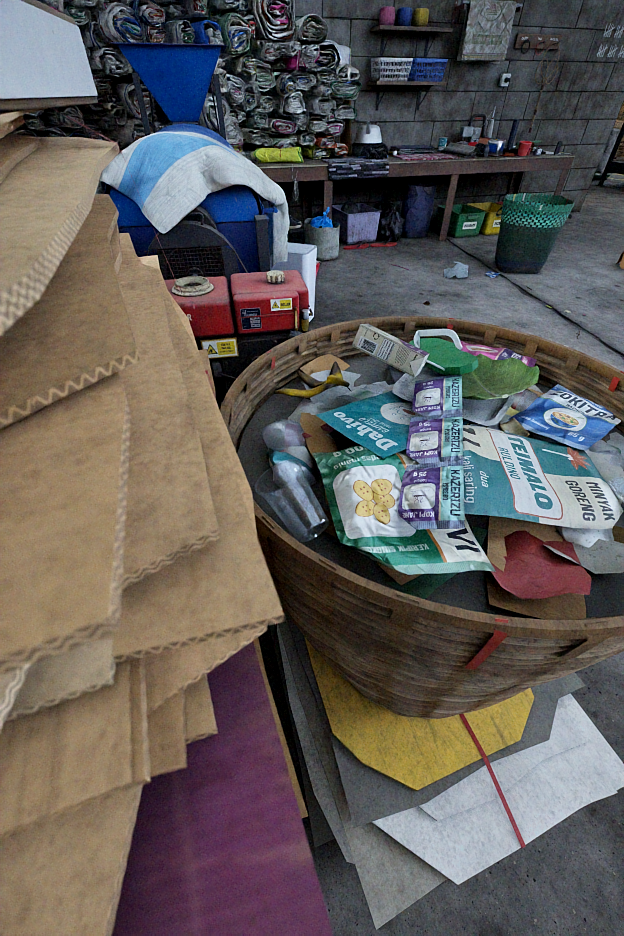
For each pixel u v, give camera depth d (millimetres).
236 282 1456
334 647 572
